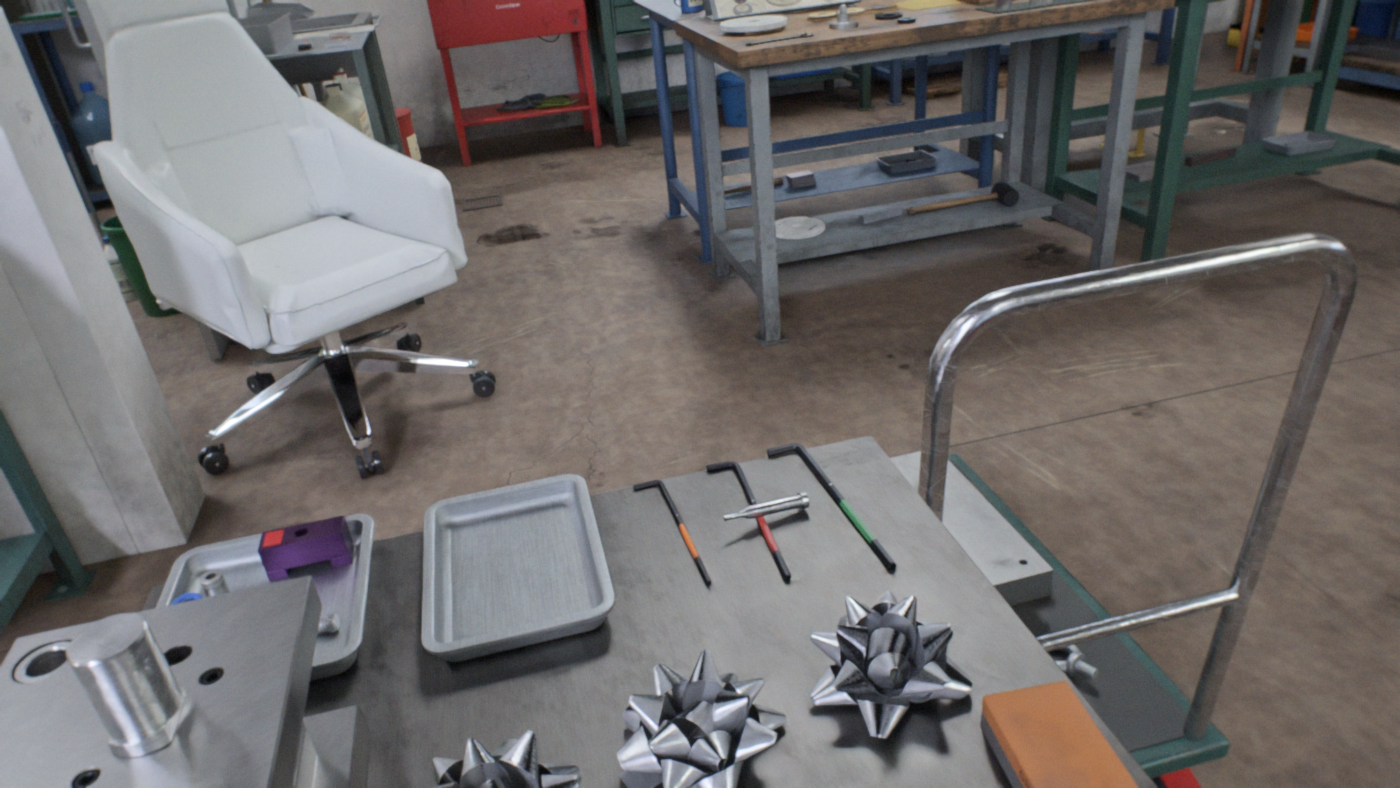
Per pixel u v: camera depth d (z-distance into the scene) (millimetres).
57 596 1951
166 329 3229
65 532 2005
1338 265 834
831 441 2212
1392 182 3388
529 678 606
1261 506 997
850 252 3273
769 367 2571
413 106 5190
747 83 2363
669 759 531
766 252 2565
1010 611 619
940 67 5804
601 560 671
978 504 1516
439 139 5302
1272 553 1736
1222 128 4184
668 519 743
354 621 637
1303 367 908
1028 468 2044
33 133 1750
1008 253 3132
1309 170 3543
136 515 2026
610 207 3991
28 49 4641
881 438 2204
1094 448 2087
